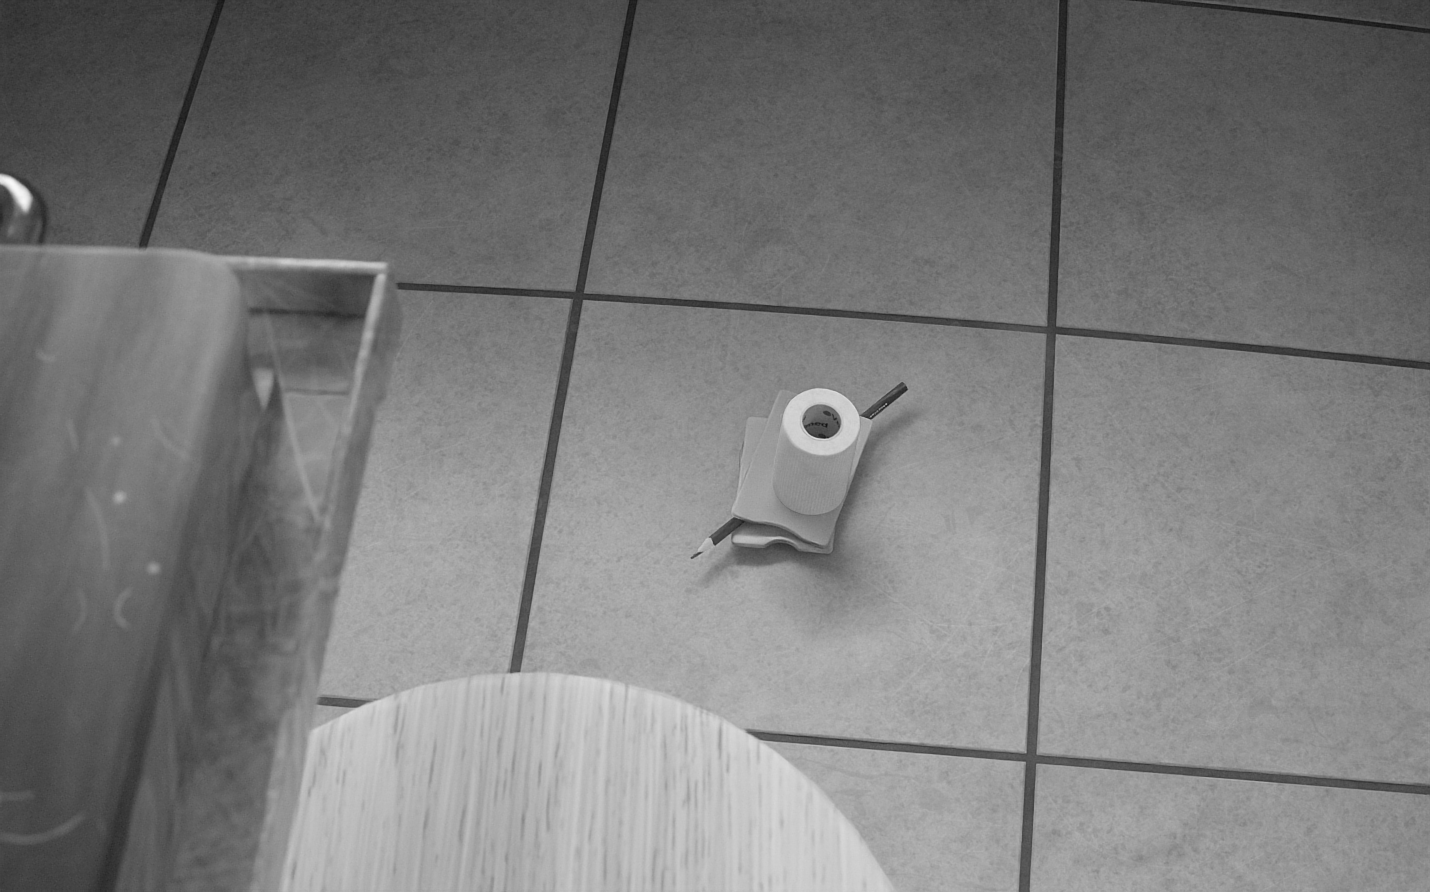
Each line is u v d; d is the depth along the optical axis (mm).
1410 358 1508
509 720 882
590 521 1448
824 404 1369
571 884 856
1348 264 1541
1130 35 1630
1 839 518
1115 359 1504
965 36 1627
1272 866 1349
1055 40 1626
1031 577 1432
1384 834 1358
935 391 1491
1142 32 1631
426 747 877
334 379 643
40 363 576
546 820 866
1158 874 1347
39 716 532
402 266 1534
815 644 1411
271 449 633
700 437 1475
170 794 573
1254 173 1574
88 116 1598
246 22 1636
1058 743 1383
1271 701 1396
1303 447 1476
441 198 1560
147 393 572
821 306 1520
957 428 1479
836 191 1563
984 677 1402
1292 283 1533
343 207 1557
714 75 1609
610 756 876
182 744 580
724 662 1405
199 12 1641
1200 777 1374
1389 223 1557
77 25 1638
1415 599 1428
